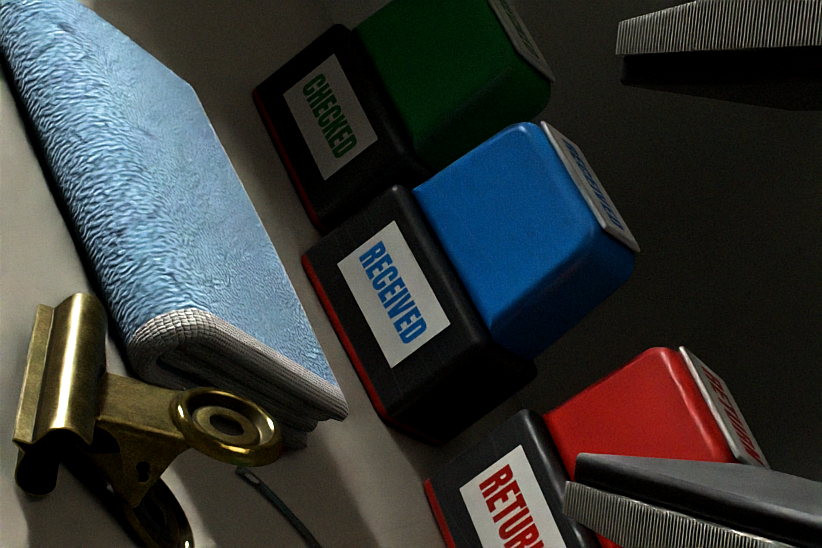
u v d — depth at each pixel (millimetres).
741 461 559
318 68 687
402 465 602
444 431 627
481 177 618
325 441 566
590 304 616
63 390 426
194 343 493
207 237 519
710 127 736
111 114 521
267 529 502
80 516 433
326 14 846
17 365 451
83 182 509
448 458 637
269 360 506
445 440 631
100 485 448
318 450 558
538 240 603
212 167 557
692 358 581
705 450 559
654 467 152
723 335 702
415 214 623
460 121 662
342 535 536
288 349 520
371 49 682
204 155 558
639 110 754
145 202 505
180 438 437
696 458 559
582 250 597
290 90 689
